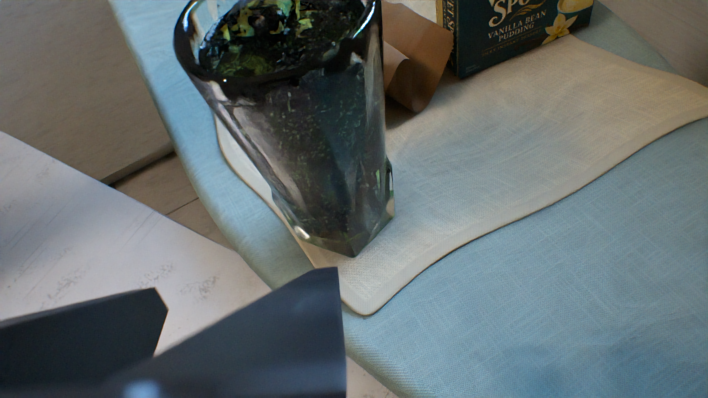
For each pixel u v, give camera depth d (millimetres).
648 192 284
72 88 1286
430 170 321
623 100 323
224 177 354
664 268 258
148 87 440
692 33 520
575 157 305
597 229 277
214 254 360
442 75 368
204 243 368
